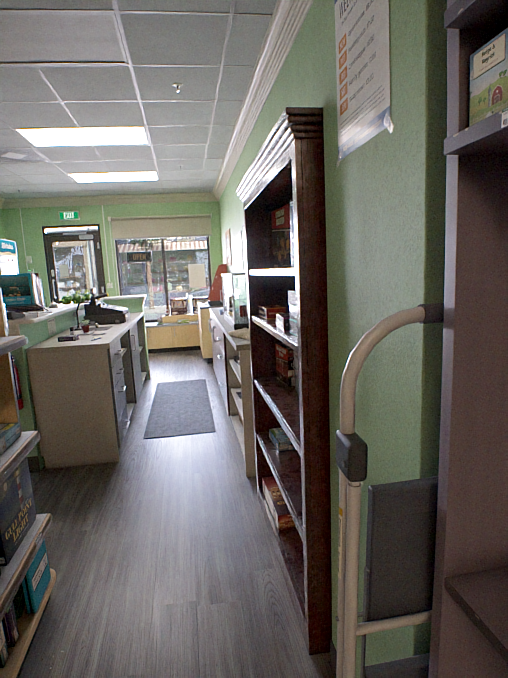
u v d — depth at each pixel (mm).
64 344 3066
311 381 1324
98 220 7420
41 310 3209
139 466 3088
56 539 2248
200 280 7944
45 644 1582
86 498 2665
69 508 2554
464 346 563
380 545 675
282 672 1433
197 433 3665
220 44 2592
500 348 571
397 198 795
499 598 571
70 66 2747
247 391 2754
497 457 599
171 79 3037
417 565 695
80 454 3130
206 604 1758
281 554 1904
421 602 714
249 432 2801
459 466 592
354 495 616
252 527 2285
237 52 2701
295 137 1194
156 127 4033
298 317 1306
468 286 550
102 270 7576
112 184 6426
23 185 6117
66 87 3055
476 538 617
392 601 704
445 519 605
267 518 2240
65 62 2700
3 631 1377
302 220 1240
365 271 963
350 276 1053
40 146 4381
